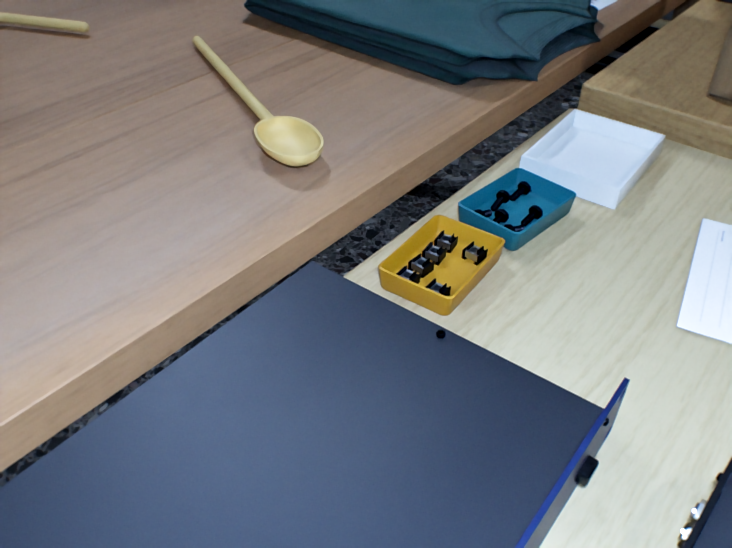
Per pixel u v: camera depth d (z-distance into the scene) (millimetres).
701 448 400
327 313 421
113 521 310
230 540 305
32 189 521
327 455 340
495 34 710
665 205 599
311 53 740
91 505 316
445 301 469
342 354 394
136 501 318
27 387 371
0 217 492
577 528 358
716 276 518
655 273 525
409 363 390
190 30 784
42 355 389
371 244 1795
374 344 401
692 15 925
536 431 355
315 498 322
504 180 594
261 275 472
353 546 304
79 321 411
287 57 730
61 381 375
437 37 679
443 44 666
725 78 703
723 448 400
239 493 323
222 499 320
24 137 583
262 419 357
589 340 467
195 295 432
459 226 537
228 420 356
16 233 478
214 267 454
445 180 2049
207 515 314
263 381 377
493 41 694
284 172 549
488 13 757
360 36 722
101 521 310
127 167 549
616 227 571
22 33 765
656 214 587
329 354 394
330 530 309
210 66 707
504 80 697
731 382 440
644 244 554
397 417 360
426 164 591
